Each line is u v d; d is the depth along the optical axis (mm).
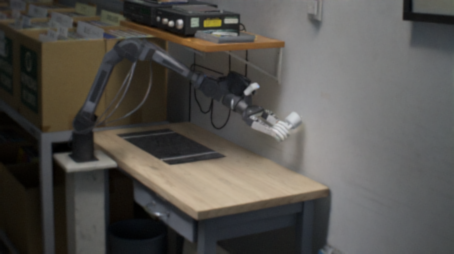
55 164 3537
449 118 1974
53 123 2876
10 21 3409
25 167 3476
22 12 3777
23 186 3483
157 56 2479
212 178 2438
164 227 2919
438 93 2004
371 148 2236
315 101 2450
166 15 2606
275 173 2513
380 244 2218
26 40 2975
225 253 2559
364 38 2240
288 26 2551
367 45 2230
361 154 2274
